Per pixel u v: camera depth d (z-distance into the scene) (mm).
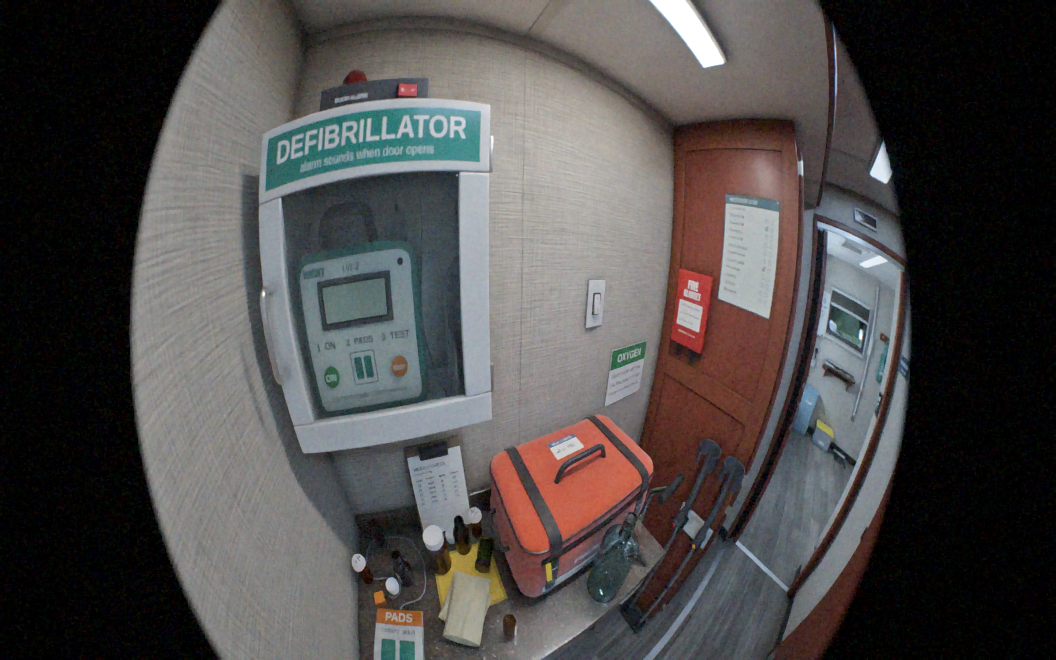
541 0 296
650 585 906
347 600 297
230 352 143
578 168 563
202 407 76
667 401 891
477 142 284
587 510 418
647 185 686
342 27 230
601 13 303
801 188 287
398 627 316
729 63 258
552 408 715
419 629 328
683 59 340
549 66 457
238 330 164
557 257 598
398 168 250
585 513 414
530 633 360
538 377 662
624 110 578
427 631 335
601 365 769
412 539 532
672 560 798
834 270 1084
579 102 515
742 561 895
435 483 560
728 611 665
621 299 741
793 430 1738
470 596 400
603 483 467
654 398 953
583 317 683
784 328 405
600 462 522
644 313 817
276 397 254
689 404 784
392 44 303
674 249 797
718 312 649
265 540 136
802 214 305
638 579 436
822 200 434
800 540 640
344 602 282
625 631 856
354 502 497
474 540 562
